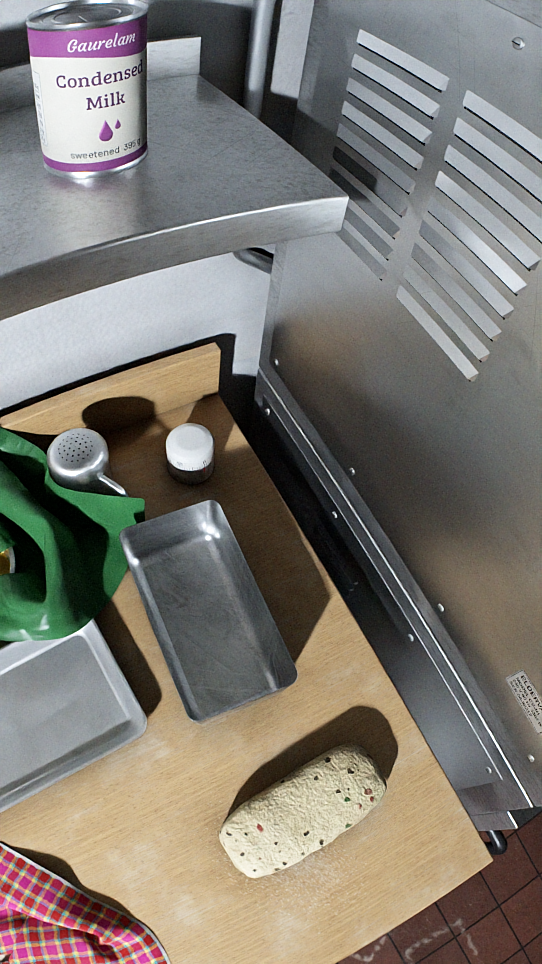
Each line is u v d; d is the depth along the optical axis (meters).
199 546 0.739
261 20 0.388
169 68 0.407
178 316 0.731
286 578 0.736
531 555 0.484
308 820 0.579
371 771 0.613
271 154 0.361
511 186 0.329
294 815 0.579
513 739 0.618
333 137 0.456
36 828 0.583
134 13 0.238
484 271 0.392
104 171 0.327
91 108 0.282
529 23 0.239
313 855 0.608
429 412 0.532
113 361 0.745
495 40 0.266
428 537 0.624
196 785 0.625
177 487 0.771
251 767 0.640
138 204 0.319
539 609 0.501
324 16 0.373
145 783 0.619
